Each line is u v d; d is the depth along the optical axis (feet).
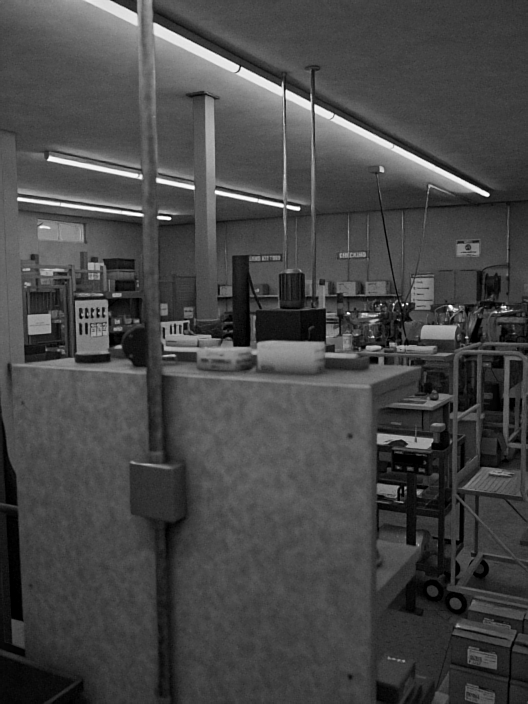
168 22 10.387
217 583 4.149
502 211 33.411
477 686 9.180
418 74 13.223
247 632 4.072
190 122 16.827
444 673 10.534
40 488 4.833
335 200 32.229
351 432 3.637
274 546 3.930
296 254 39.000
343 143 19.502
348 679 3.768
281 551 3.910
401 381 4.131
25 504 4.924
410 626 12.019
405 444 13.603
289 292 12.718
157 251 4.074
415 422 18.433
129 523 4.454
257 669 4.059
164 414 4.238
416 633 11.772
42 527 4.857
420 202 33.357
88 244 38.445
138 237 42.066
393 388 4.011
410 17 10.409
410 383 4.302
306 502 3.804
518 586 14.077
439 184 27.539
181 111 15.775
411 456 12.483
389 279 36.484
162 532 4.236
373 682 3.899
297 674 3.926
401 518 18.338
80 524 4.671
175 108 15.506
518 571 14.819
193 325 42.910
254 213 37.377
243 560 4.042
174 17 10.304
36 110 15.500
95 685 4.733
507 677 9.074
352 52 11.943
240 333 12.911
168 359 5.011
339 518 3.714
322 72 13.039
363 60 12.372
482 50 11.902
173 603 4.330
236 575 4.076
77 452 4.628
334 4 9.901
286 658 3.953
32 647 5.018
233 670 4.145
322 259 38.272
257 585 4.009
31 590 4.970
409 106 15.571
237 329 12.921
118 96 14.479
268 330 12.595
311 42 11.433
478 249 34.110
